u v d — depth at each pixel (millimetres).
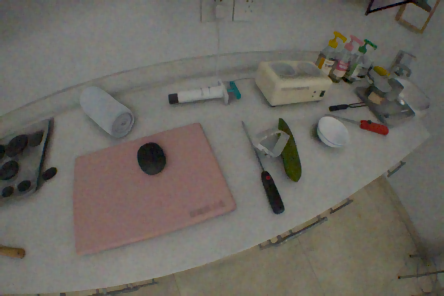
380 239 1055
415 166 1004
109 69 422
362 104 553
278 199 318
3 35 199
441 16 519
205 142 376
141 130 404
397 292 801
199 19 411
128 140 385
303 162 388
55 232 247
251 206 324
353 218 1157
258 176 360
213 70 543
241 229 298
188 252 269
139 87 492
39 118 399
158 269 247
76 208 267
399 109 577
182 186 317
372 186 1326
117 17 327
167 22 388
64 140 368
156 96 476
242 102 484
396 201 1197
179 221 281
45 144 355
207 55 505
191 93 443
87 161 324
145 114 434
